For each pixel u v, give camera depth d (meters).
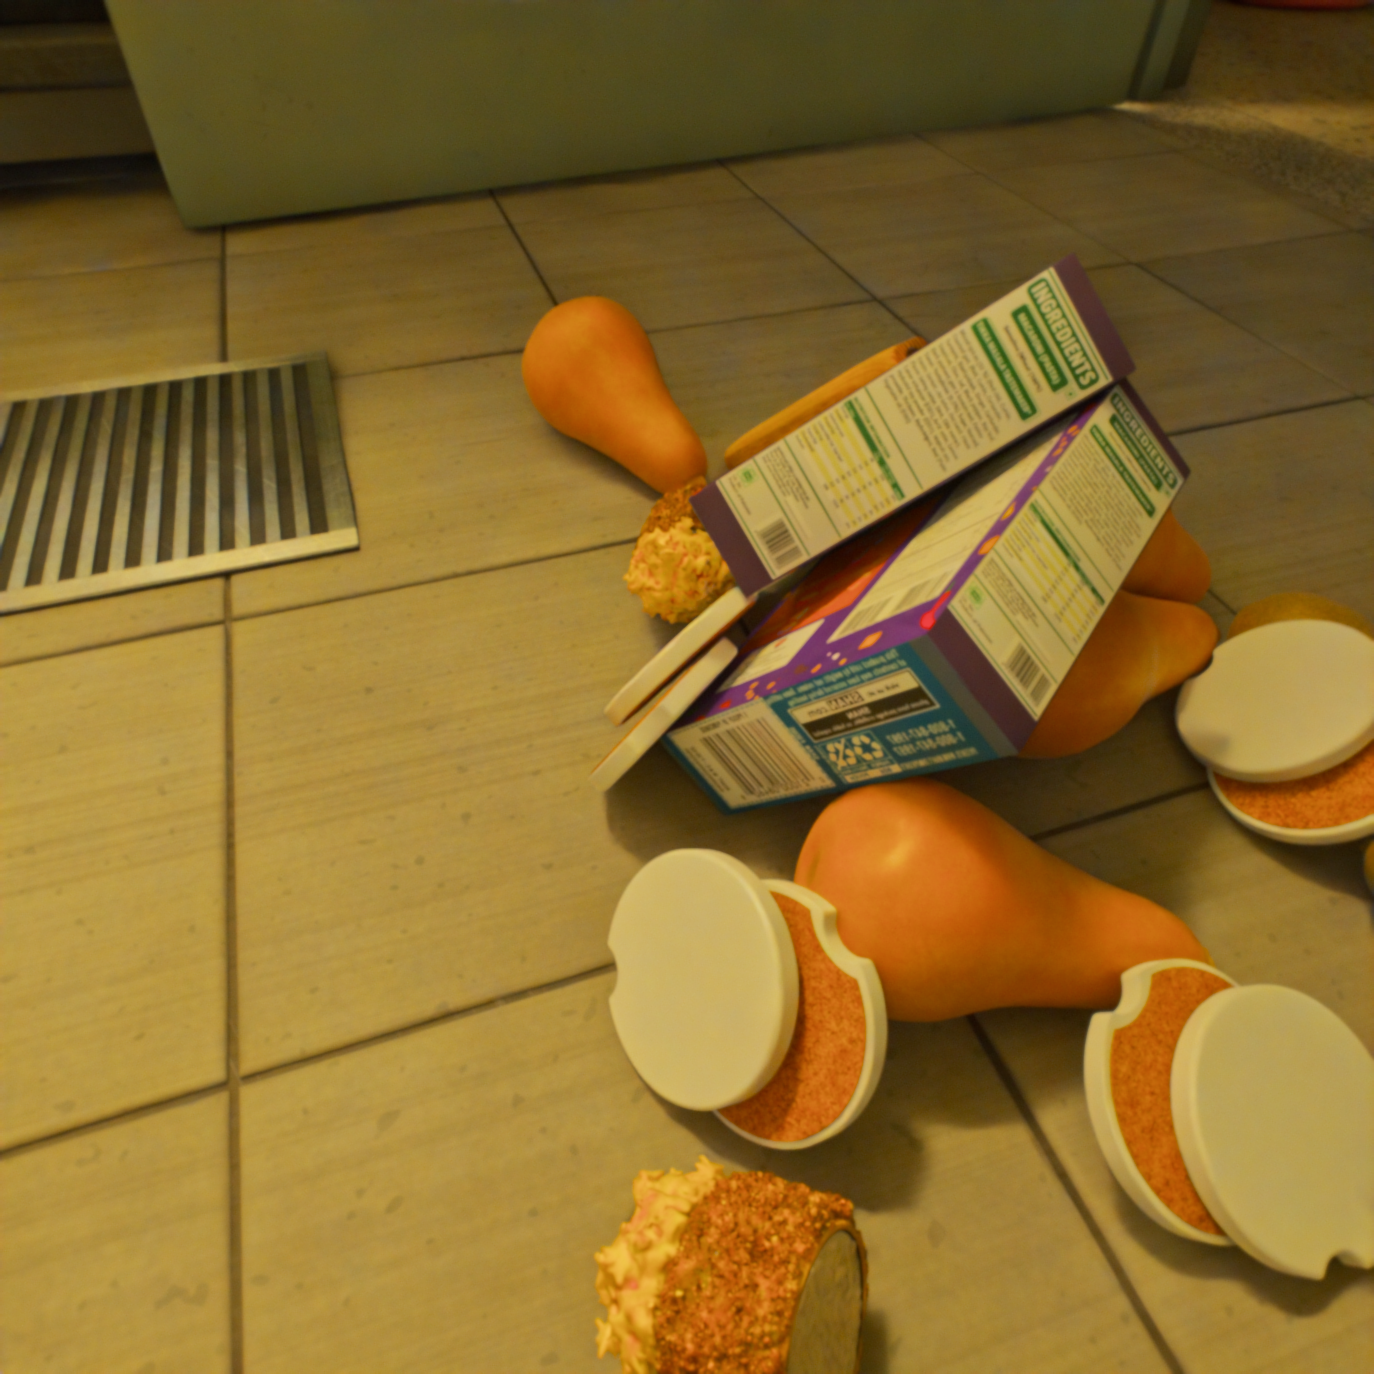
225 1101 0.260
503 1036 0.273
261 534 0.437
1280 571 0.429
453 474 0.478
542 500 0.463
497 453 0.492
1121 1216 0.241
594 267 0.663
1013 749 0.222
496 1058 0.268
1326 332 0.603
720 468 0.484
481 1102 0.260
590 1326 0.224
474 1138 0.253
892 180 0.800
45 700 0.364
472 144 0.722
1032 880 0.248
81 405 0.513
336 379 0.546
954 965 0.235
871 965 0.233
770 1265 0.188
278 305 0.614
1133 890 0.310
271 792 0.334
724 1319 0.185
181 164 0.656
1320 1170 0.231
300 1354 0.219
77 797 0.332
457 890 0.307
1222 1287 0.231
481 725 0.358
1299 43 1.176
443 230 0.708
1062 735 0.312
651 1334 0.189
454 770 0.342
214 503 0.450
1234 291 0.646
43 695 0.366
